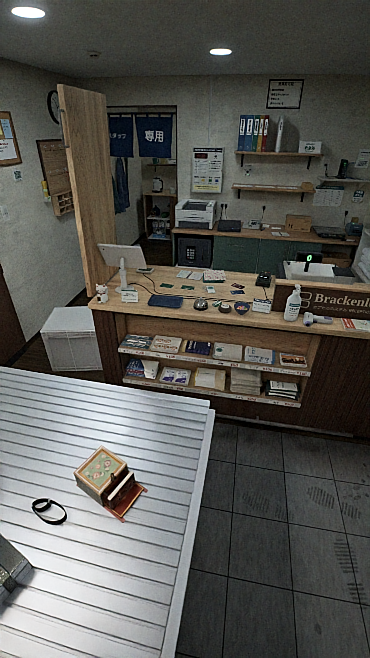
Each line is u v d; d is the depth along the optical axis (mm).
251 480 1798
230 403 2030
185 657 1166
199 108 3052
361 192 3179
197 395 2048
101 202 1764
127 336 2049
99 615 735
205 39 1774
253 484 1777
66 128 1341
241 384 1944
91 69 2665
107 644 691
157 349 1915
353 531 1559
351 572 1407
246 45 1883
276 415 2011
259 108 2958
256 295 1874
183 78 2939
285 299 1657
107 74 2909
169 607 760
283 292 1637
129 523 931
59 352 2493
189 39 1778
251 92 2900
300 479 1803
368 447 1988
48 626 715
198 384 2037
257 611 1289
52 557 839
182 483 1029
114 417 1264
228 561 1449
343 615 1273
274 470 1852
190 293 1888
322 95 2807
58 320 2502
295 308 1573
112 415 1286
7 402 1325
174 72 2804
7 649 677
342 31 1559
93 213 1689
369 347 1598
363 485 1769
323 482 1787
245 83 2870
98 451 1026
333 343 1627
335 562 1443
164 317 1752
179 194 3549
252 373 1952
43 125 2718
